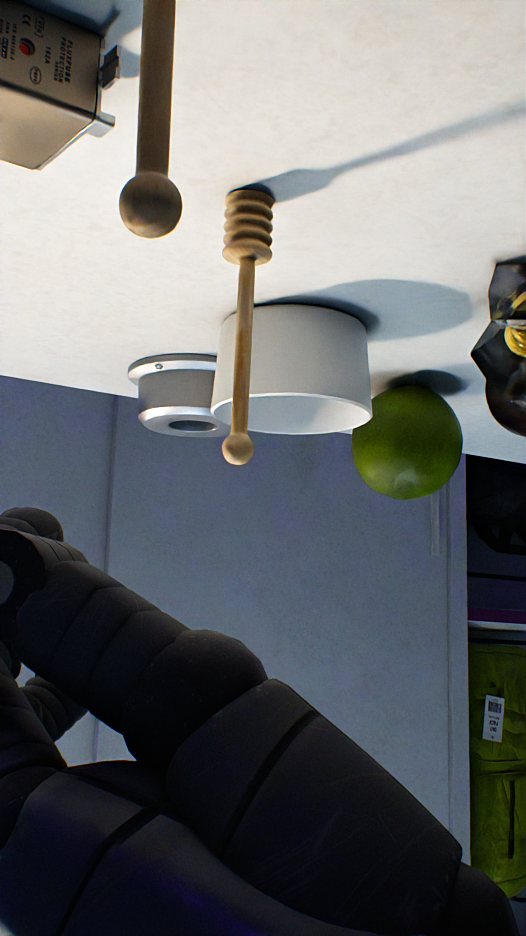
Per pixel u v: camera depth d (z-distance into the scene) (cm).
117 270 52.0
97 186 43.3
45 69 31.6
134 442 158.2
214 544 162.2
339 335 55.8
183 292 54.7
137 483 157.3
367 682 172.3
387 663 175.0
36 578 16.0
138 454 158.2
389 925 13.0
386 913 13.0
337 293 54.3
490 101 36.4
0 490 148.6
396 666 175.8
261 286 53.6
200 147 39.9
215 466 164.6
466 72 34.7
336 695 168.9
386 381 69.6
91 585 15.9
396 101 36.5
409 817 14.0
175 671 14.9
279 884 13.2
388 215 45.3
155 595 155.8
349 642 171.8
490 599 216.8
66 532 152.5
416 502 183.8
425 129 38.3
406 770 173.4
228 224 43.2
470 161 40.5
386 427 66.6
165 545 158.0
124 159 41.0
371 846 13.4
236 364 42.2
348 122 37.9
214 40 33.3
